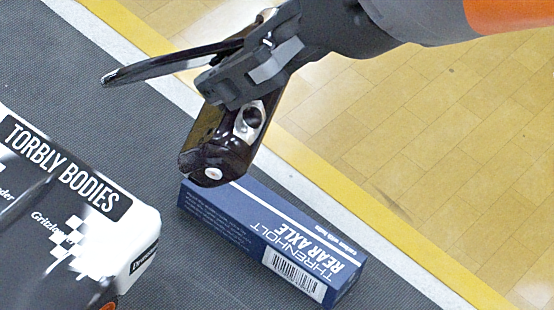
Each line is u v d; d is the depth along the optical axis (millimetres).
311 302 1031
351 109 2205
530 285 2092
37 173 891
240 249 1038
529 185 2229
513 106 2337
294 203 1086
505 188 2207
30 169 891
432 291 1082
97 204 889
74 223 879
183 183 1023
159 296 990
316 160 2108
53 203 882
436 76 2321
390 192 2118
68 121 1064
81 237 874
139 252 867
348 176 2111
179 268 1011
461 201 2156
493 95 2338
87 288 850
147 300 984
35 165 893
